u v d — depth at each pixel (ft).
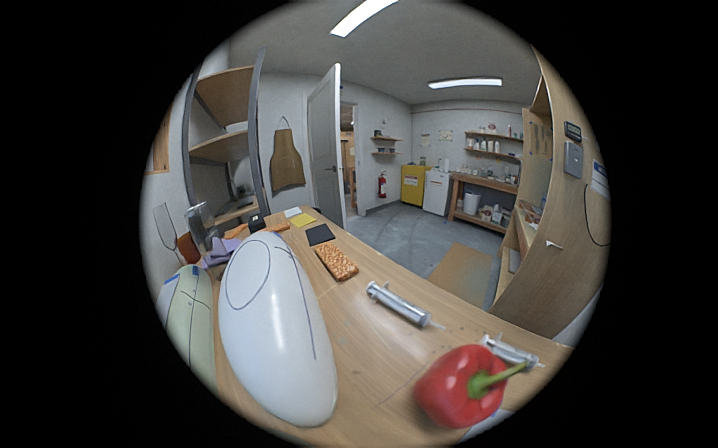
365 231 7.051
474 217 6.752
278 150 4.298
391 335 0.461
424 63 3.199
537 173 2.563
